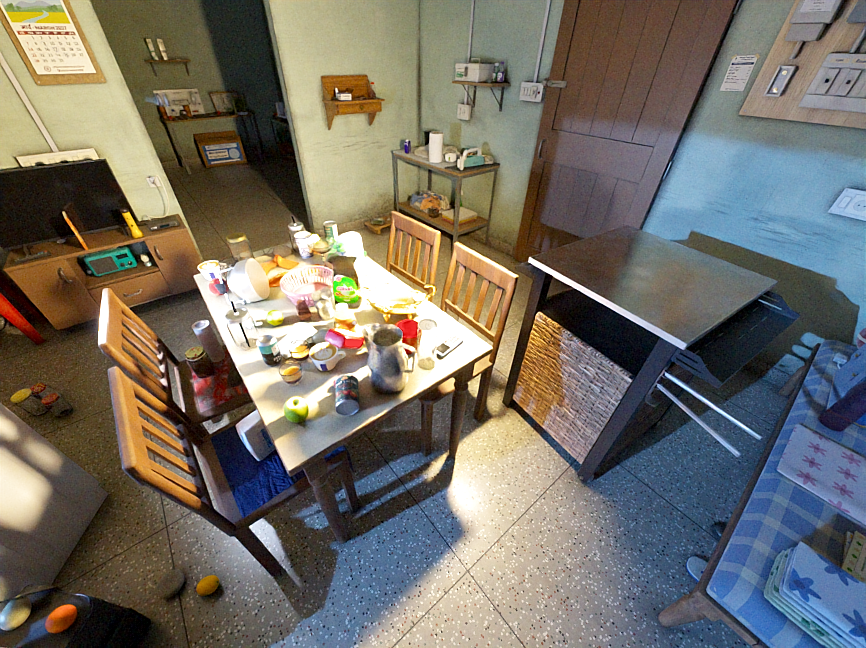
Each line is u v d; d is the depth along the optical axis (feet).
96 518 4.650
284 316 4.310
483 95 9.509
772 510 3.463
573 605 3.977
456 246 5.060
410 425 5.916
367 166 11.556
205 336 4.746
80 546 4.377
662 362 3.459
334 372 3.563
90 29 6.472
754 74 5.398
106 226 7.555
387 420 5.992
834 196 5.231
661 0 5.828
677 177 6.743
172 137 18.295
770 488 3.681
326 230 5.834
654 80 6.339
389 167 12.101
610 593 4.069
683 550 4.434
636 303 3.625
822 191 5.309
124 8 15.127
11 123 6.444
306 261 5.458
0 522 3.570
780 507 3.478
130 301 8.102
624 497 4.976
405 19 9.939
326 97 9.531
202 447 3.966
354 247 4.983
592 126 7.501
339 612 3.905
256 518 3.377
